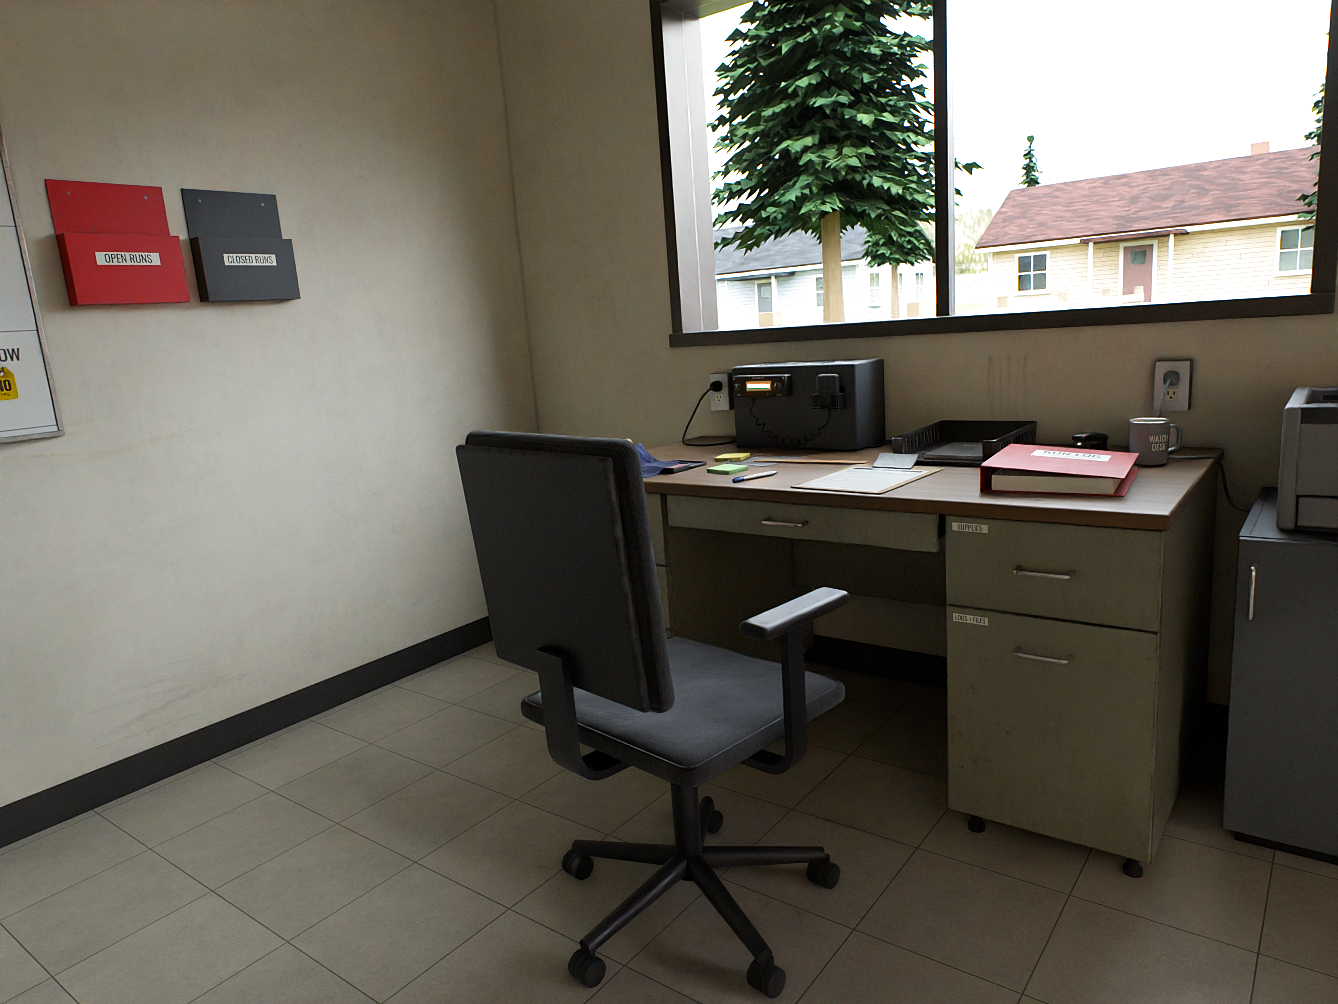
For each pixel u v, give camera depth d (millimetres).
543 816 2135
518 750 2482
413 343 3023
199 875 1997
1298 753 1699
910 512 1831
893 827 1986
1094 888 1734
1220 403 2104
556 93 3115
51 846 2162
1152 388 2183
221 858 2057
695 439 2939
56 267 2186
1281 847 1801
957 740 1870
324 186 2729
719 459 2446
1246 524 1772
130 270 2269
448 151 3085
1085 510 1614
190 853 2088
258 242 2525
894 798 2102
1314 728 1674
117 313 2299
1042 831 1798
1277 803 1738
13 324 2110
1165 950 1559
